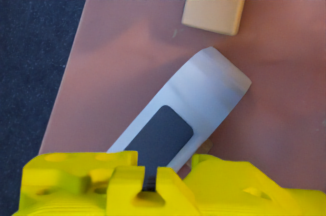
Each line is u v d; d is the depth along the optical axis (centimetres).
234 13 18.8
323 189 19.7
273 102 20.2
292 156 20.0
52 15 131.0
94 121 22.7
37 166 7.6
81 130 22.9
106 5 22.5
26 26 133.4
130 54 22.1
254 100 20.4
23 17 133.6
